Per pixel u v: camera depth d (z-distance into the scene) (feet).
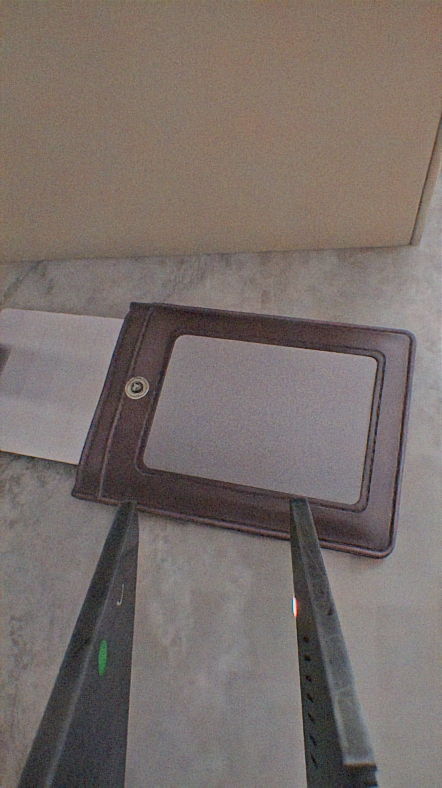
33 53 0.483
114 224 0.693
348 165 0.578
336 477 0.576
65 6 0.443
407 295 0.670
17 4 0.444
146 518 0.616
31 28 0.462
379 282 0.683
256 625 0.556
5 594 0.609
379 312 0.667
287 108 0.518
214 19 0.445
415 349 0.621
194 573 0.585
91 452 0.633
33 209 0.677
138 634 0.571
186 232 0.698
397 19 0.435
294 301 0.691
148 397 0.644
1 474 0.665
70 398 0.670
